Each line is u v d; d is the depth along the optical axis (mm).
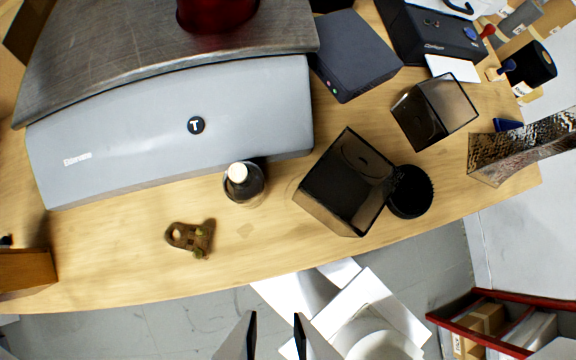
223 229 244
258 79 206
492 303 1219
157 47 151
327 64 283
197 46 165
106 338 653
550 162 850
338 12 307
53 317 512
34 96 90
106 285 176
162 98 171
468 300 1379
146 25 148
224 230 244
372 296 404
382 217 311
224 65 191
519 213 1055
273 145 235
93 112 138
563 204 817
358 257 1193
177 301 859
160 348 768
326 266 1119
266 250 257
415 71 379
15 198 119
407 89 365
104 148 156
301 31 202
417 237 1325
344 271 1143
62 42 104
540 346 741
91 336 612
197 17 151
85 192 155
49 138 115
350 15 313
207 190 245
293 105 229
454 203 355
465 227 1436
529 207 994
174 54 157
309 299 626
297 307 1037
